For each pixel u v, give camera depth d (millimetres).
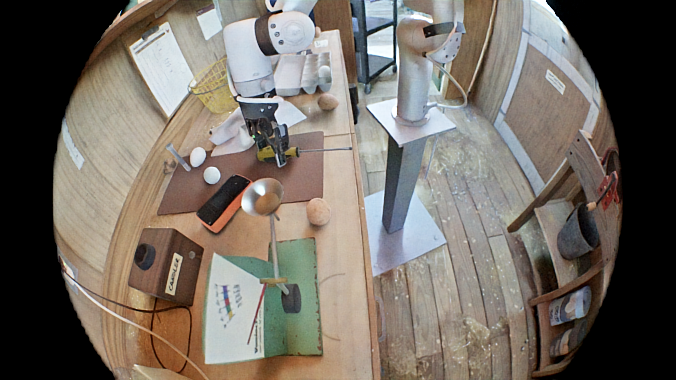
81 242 231
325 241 373
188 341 285
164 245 295
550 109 945
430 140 1680
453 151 1588
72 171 209
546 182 1126
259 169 486
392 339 965
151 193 479
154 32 380
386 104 708
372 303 307
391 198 1008
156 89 467
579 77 516
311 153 491
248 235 397
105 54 220
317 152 490
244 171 490
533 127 1177
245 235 398
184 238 336
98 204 304
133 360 245
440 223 1281
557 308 683
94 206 290
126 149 399
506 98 1413
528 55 971
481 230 1208
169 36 461
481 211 1280
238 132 550
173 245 307
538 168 1200
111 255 317
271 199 253
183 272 320
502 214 1241
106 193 332
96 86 240
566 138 853
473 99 1949
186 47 596
